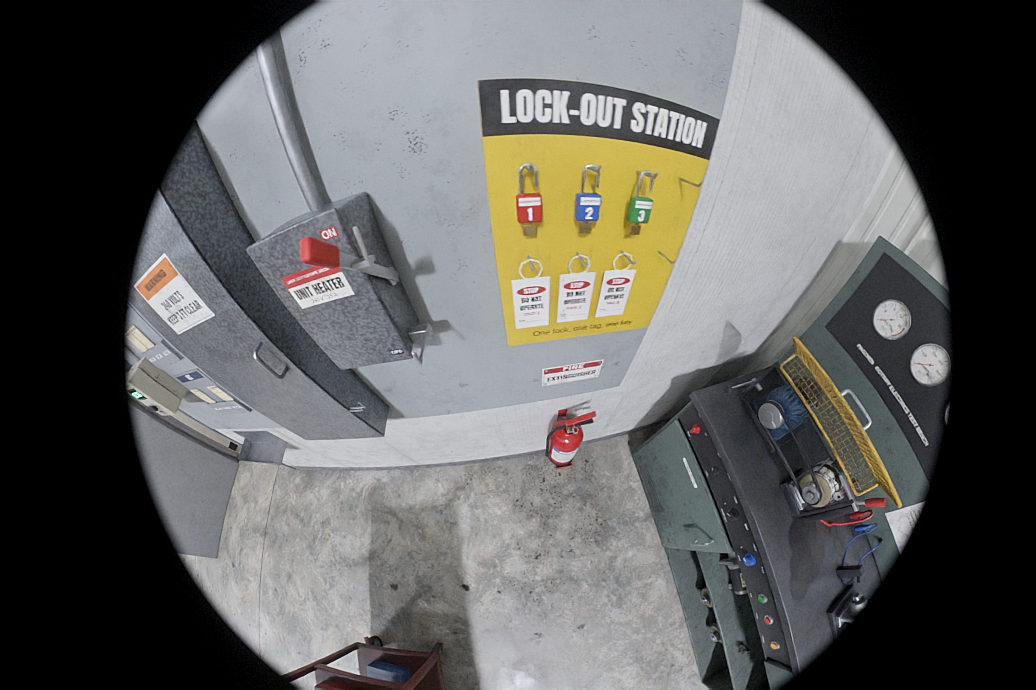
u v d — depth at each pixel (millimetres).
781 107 195
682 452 862
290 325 330
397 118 195
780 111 202
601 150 275
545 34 146
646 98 213
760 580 384
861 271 374
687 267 509
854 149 204
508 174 287
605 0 107
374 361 386
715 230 430
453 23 119
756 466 567
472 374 652
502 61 169
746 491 521
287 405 423
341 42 93
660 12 112
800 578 295
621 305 516
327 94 136
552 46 159
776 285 619
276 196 200
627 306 545
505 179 292
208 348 227
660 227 390
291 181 197
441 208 311
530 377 718
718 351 902
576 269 441
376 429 601
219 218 149
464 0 98
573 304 485
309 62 94
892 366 296
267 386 355
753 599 380
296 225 180
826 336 557
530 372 697
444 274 402
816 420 414
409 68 150
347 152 205
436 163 258
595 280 469
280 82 88
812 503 364
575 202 337
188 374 335
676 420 913
